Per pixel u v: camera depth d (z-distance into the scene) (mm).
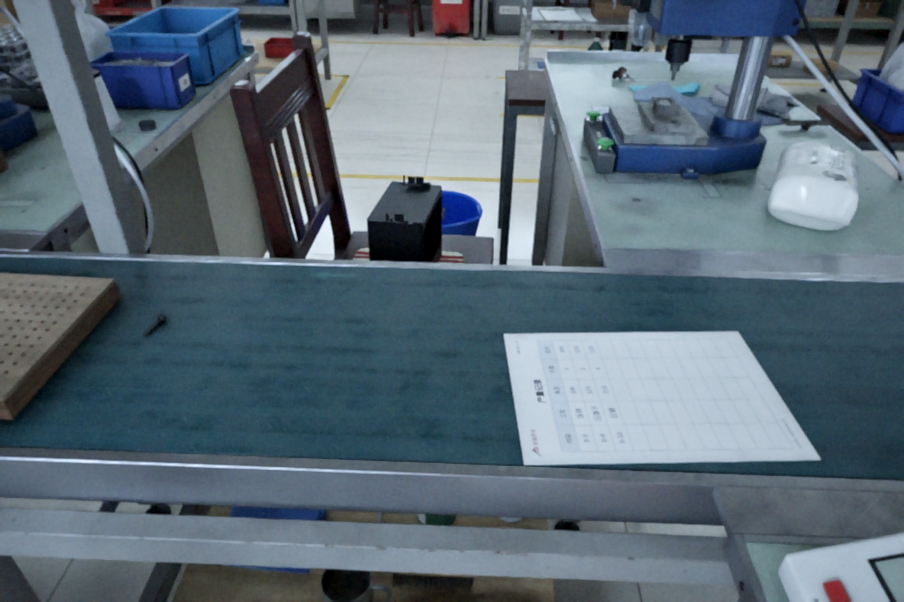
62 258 946
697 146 1191
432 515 1162
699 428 675
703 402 708
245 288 886
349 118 3685
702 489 619
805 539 567
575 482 621
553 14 3769
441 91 4125
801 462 640
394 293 880
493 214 2717
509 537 641
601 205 1109
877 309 860
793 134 1405
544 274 924
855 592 476
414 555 634
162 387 720
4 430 664
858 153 1318
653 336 804
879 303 872
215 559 652
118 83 1463
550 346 786
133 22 1697
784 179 1023
